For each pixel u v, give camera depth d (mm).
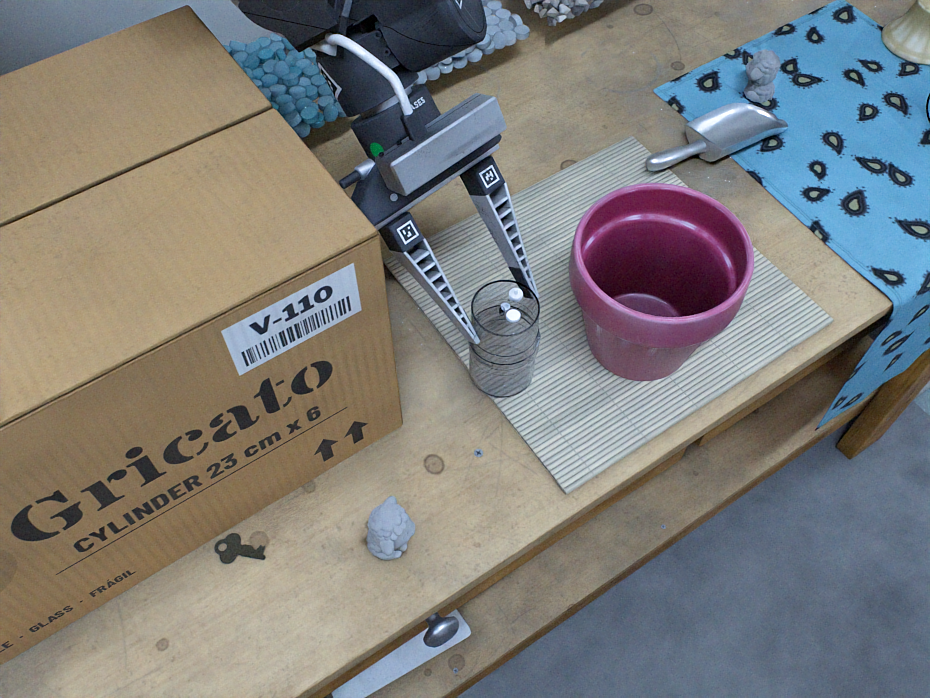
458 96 966
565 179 892
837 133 935
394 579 668
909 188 892
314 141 927
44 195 546
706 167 908
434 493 707
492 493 707
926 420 1746
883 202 881
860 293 819
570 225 858
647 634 1512
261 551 678
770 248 849
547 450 723
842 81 981
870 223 865
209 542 683
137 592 661
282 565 673
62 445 499
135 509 590
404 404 752
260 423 606
